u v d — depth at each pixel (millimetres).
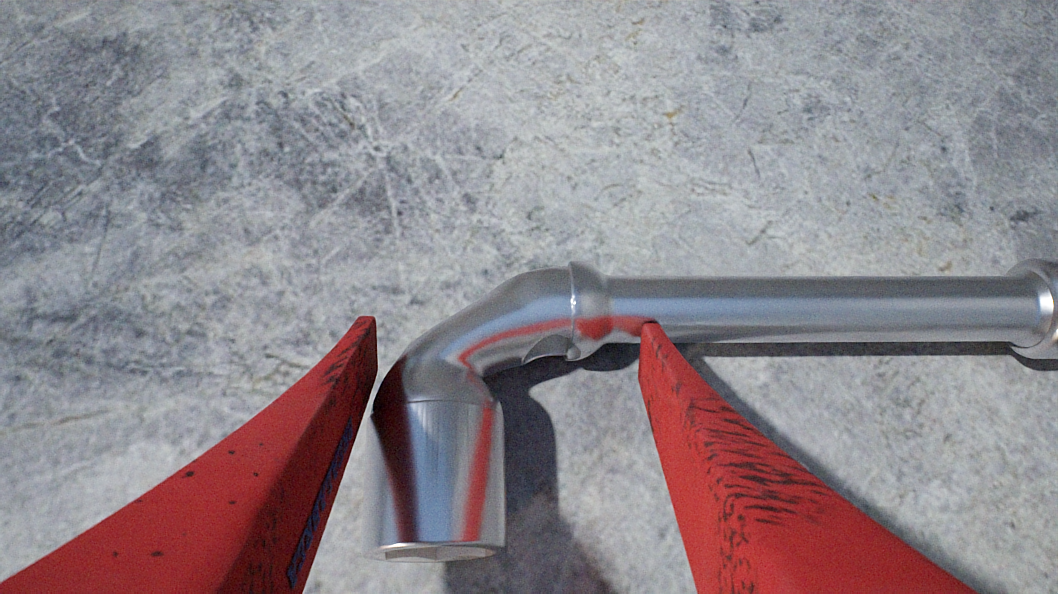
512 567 166
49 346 176
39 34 209
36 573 82
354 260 191
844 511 99
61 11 212
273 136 203
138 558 85
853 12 238
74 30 210
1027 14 243
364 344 156
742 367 189
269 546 96
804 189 211
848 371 191
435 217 198
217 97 206
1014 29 240
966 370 194
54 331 178
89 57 207
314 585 161
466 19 224
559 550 168
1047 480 184
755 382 187
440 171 203
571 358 175
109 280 184
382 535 143
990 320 177
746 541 95
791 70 227
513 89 215
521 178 204
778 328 174
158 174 196
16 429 169
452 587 163
